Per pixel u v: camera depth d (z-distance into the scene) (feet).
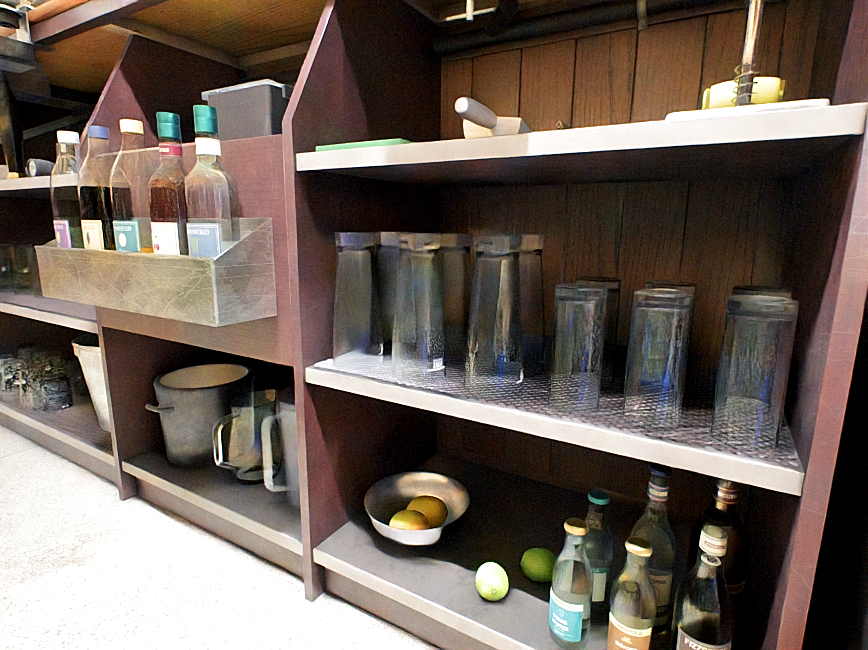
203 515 3.345
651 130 1.511
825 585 1.987
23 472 4.104
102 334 3.437
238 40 3.762
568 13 2.735
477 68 3.168
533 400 2.044
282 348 2.506
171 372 3.787
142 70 3.479
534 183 2.960
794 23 2.337
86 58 4.214
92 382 3.974
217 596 2.762
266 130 2.437
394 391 2.201
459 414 2.043
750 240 2.568
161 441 3.900
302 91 2.264
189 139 3.834
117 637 2.482
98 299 2.679
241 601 2.727
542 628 2.165
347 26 2.474
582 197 2.966
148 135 3.562
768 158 1.814
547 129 3.005
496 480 3.423
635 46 2.693
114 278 2.558
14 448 4.534
